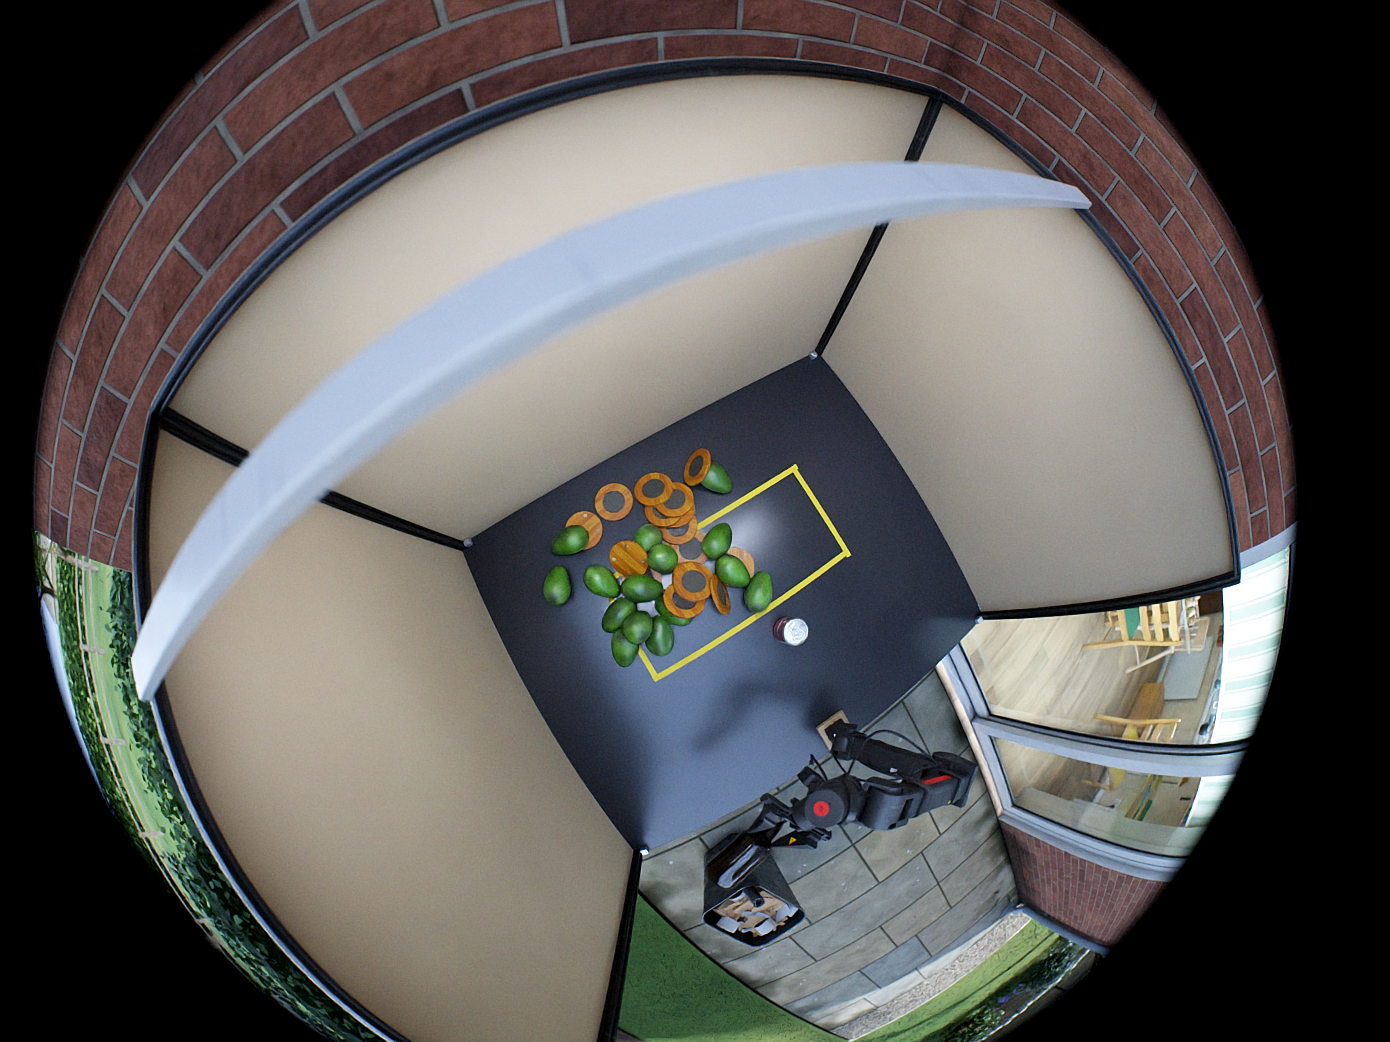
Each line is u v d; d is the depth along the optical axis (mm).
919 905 1176
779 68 252
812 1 185
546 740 833
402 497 672
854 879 1311
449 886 283
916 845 1337
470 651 764
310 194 198
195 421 228
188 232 98
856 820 416
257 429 322
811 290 802
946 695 1578
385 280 312
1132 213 165
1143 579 351
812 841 471
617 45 227
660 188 399
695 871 1387
